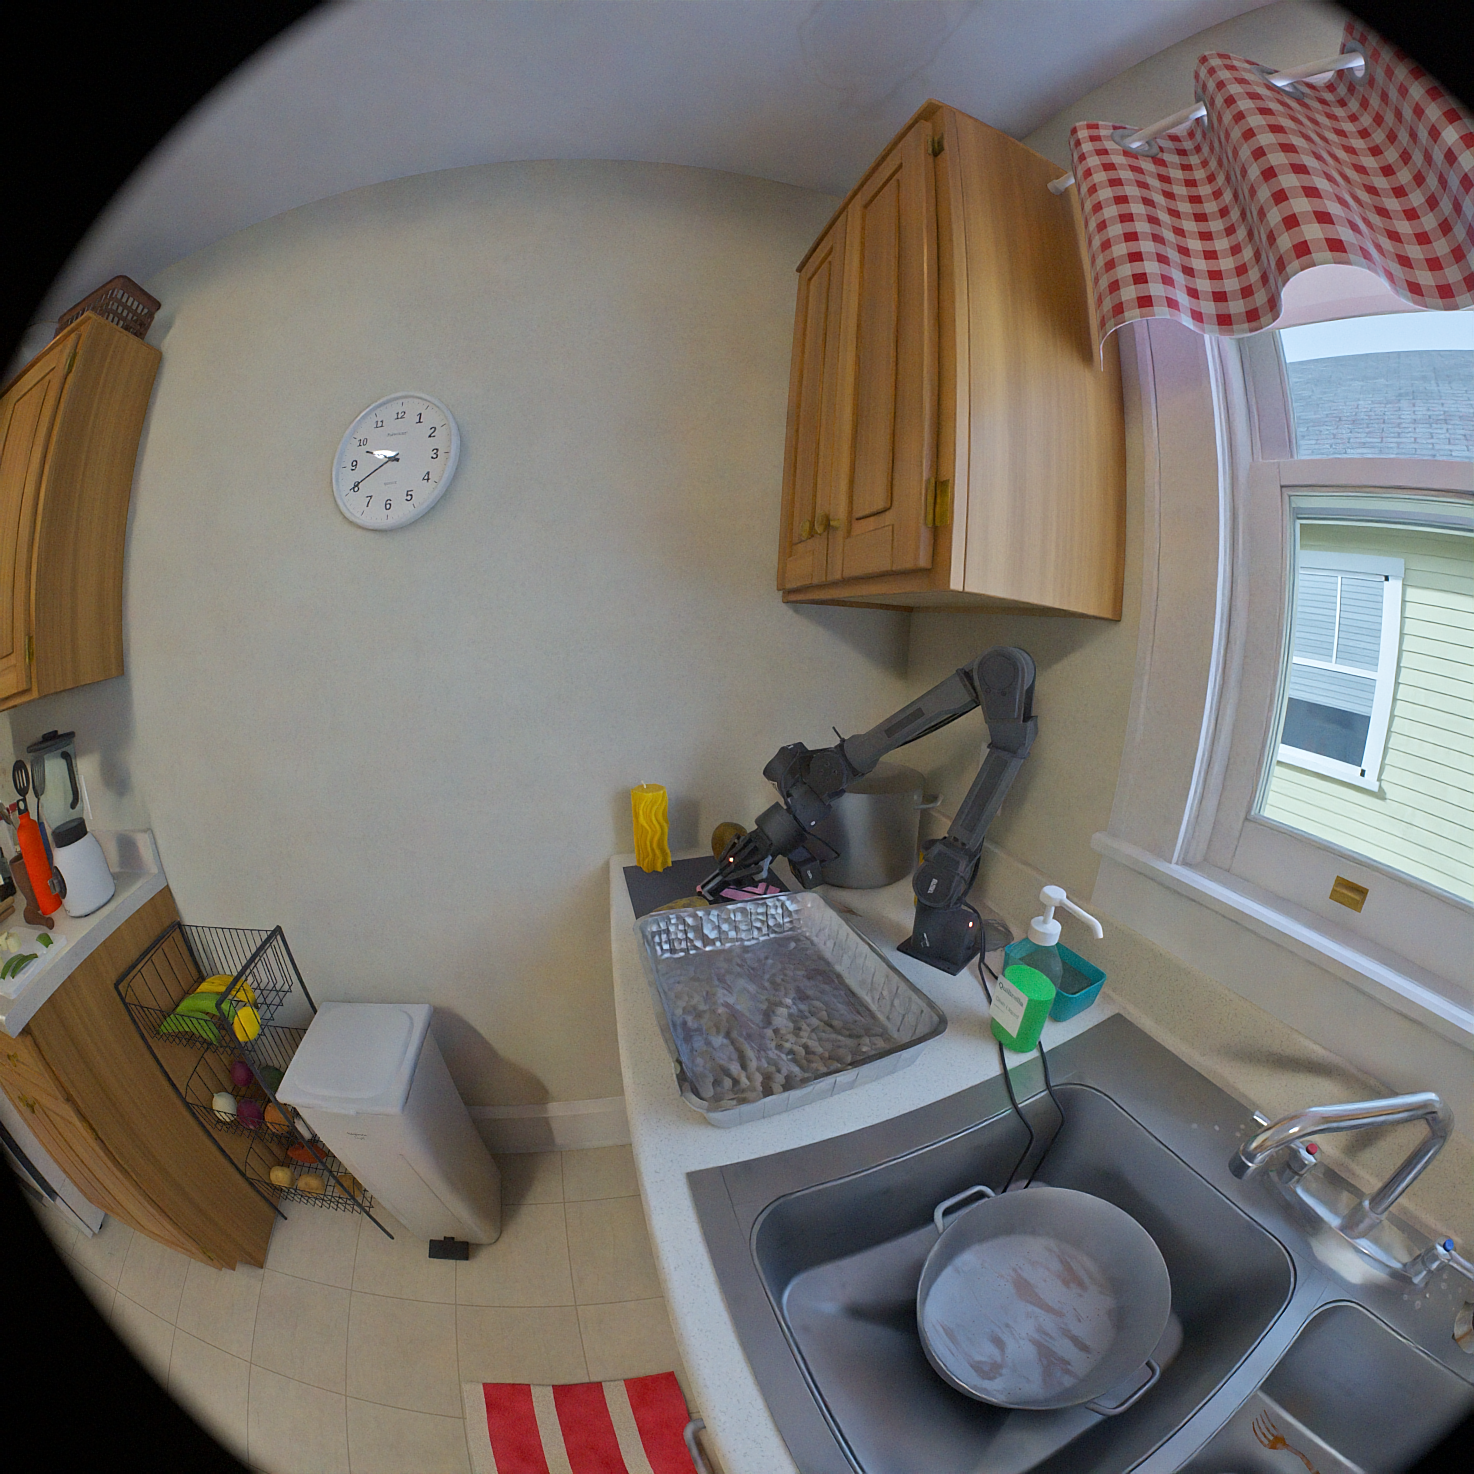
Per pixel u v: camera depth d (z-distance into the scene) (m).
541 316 0.611
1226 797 0.506
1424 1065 0.197
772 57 0.286
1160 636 0.527
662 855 0.893
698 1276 0.248
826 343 0.641
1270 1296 0.158
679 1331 0.200
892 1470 0.138
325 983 0.723
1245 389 0.399
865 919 0.790
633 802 0.860
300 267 0.302
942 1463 0.140
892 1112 0.429
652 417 0.761
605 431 0.737
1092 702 0.649
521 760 0.834
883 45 0.254
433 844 0.794
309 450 0.496
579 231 0.564
